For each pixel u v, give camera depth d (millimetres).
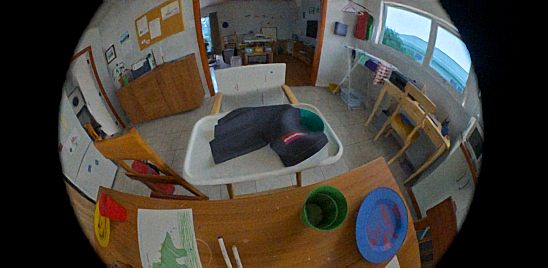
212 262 139
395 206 183
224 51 3009
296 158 303
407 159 1062
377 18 950
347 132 1421
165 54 1229
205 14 3263
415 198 614
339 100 1946
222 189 952
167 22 885
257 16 3900
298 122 363
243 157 310
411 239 98
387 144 1268
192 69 1377
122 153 196
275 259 157
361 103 1941
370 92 1745
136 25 619
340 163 1125
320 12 1281
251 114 409
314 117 366
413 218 520
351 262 127
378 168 283
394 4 505
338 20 1333
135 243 97
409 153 1065
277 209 232
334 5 1131
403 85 837
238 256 155
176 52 1284
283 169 273
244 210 229
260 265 147
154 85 1167
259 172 270
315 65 1950
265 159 307
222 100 611
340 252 152
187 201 227
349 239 169
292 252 167
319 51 1747
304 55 3154
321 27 1434
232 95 605
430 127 527
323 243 174
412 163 996
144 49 992
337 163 1127
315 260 149
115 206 111
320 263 142
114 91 1066
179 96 1421
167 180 333
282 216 222
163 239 144
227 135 353
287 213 226
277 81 599
